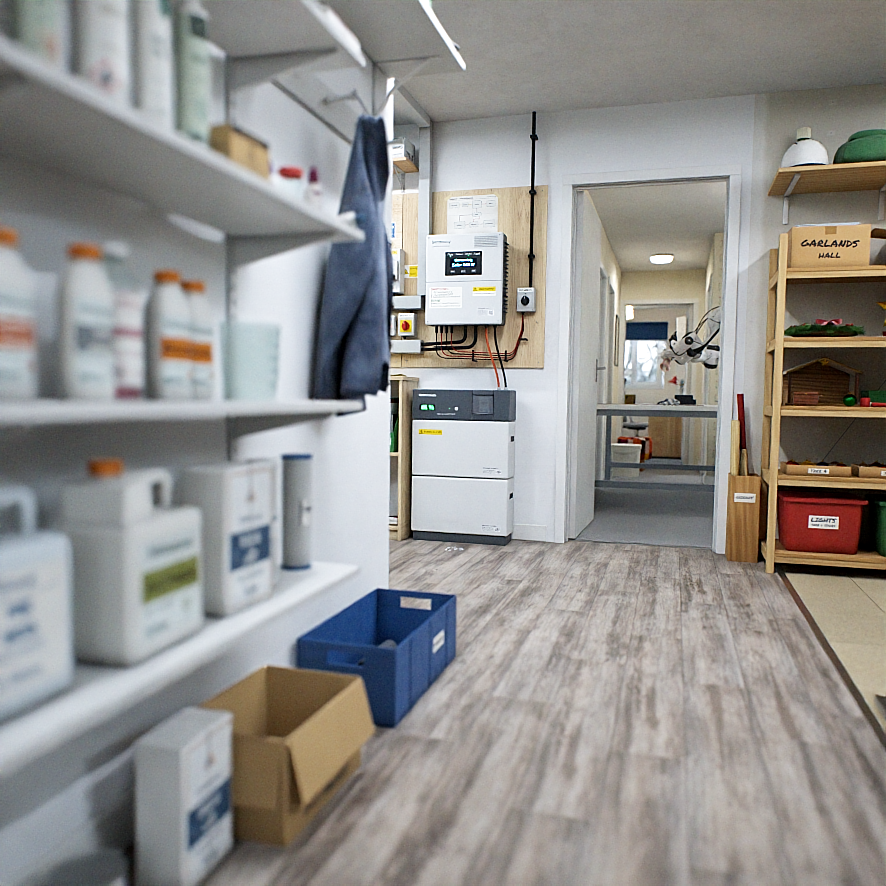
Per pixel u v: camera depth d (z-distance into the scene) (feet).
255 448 5.932
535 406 14.526
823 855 4.638
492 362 14.276
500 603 10.195
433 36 7.311
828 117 12.880
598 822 4.963
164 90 3.522
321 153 6.853
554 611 9.851
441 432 14.317
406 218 14.952
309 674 5.756
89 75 3.134
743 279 13.392
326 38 5.039
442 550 13.643
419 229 14.689
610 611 9.889
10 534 3.173
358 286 6.512
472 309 14.109
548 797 5.264
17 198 3.728
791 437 13.328
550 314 14.347
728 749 6.028
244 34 5.000
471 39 11.308
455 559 12.905
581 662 7.964
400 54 7.707
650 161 13.701
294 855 4.560
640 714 6.672
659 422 35.485
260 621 4.318
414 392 14.418
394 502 15.423
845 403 12.023
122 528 3.481
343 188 6.663
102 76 3.149
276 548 5.168
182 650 3.786
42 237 3.882
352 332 6.607
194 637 3.990
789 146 13.069
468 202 14.594
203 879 4.322
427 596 8.110
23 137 3.385
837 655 8.302
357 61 5.380
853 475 12.300
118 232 4.407
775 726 6.467
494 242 13.918
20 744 2.756
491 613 9.718
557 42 11.363
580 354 14.680
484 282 14.018
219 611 4.327
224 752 4.482
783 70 12.211
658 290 31.357
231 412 3.966
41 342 3.898
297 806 4.753
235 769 4.635
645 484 18.399
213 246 5.310
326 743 4.972
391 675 6.300
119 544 3.478
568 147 14.079
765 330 13.342
